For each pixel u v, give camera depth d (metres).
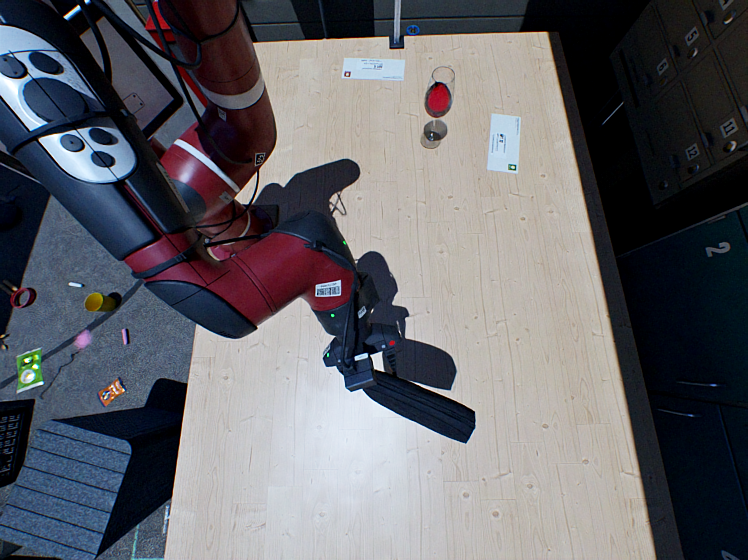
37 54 0.184
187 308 0.259
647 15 0.954
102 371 1.587
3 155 0.346
